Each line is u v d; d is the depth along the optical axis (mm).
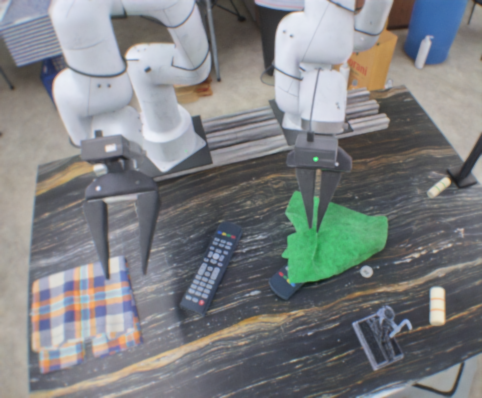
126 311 693
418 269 772
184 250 788
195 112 2302
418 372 649
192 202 861
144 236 574
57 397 598
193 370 645
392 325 636
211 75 2526
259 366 654
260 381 638
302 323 703
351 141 985
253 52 2696
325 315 713
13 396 1302
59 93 533
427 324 703
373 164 940
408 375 646
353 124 987
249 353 667
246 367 652
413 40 2596
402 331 695
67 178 896
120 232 809
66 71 539
